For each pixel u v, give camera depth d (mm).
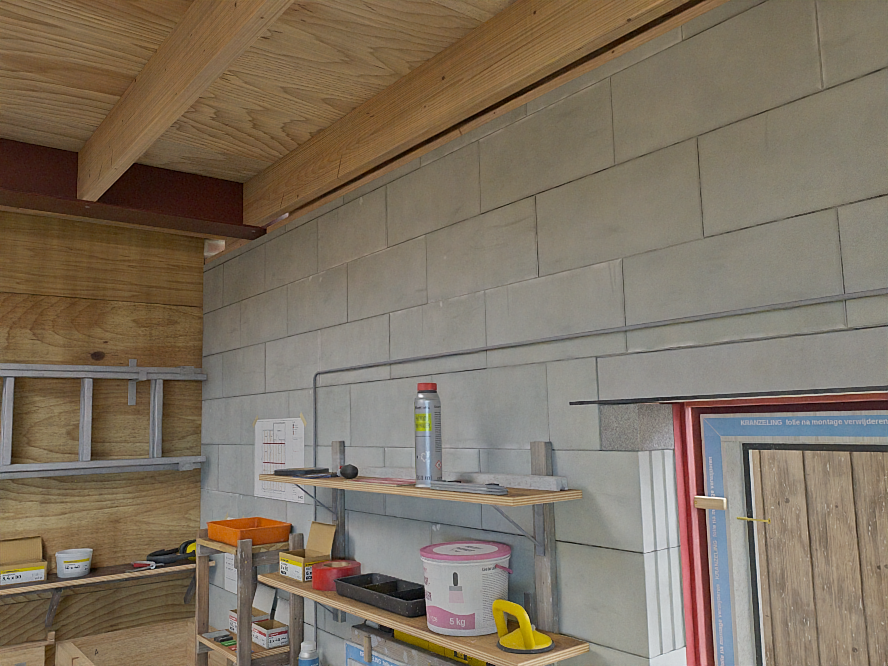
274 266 2892
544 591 1645
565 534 1638
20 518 2939
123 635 3066
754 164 1331
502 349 1832
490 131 1910
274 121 2438
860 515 3670
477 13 1825
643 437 1511
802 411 1491
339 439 2431
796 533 3894
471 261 1944
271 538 2565
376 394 2270
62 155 2622
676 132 1464
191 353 3426
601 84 1624
